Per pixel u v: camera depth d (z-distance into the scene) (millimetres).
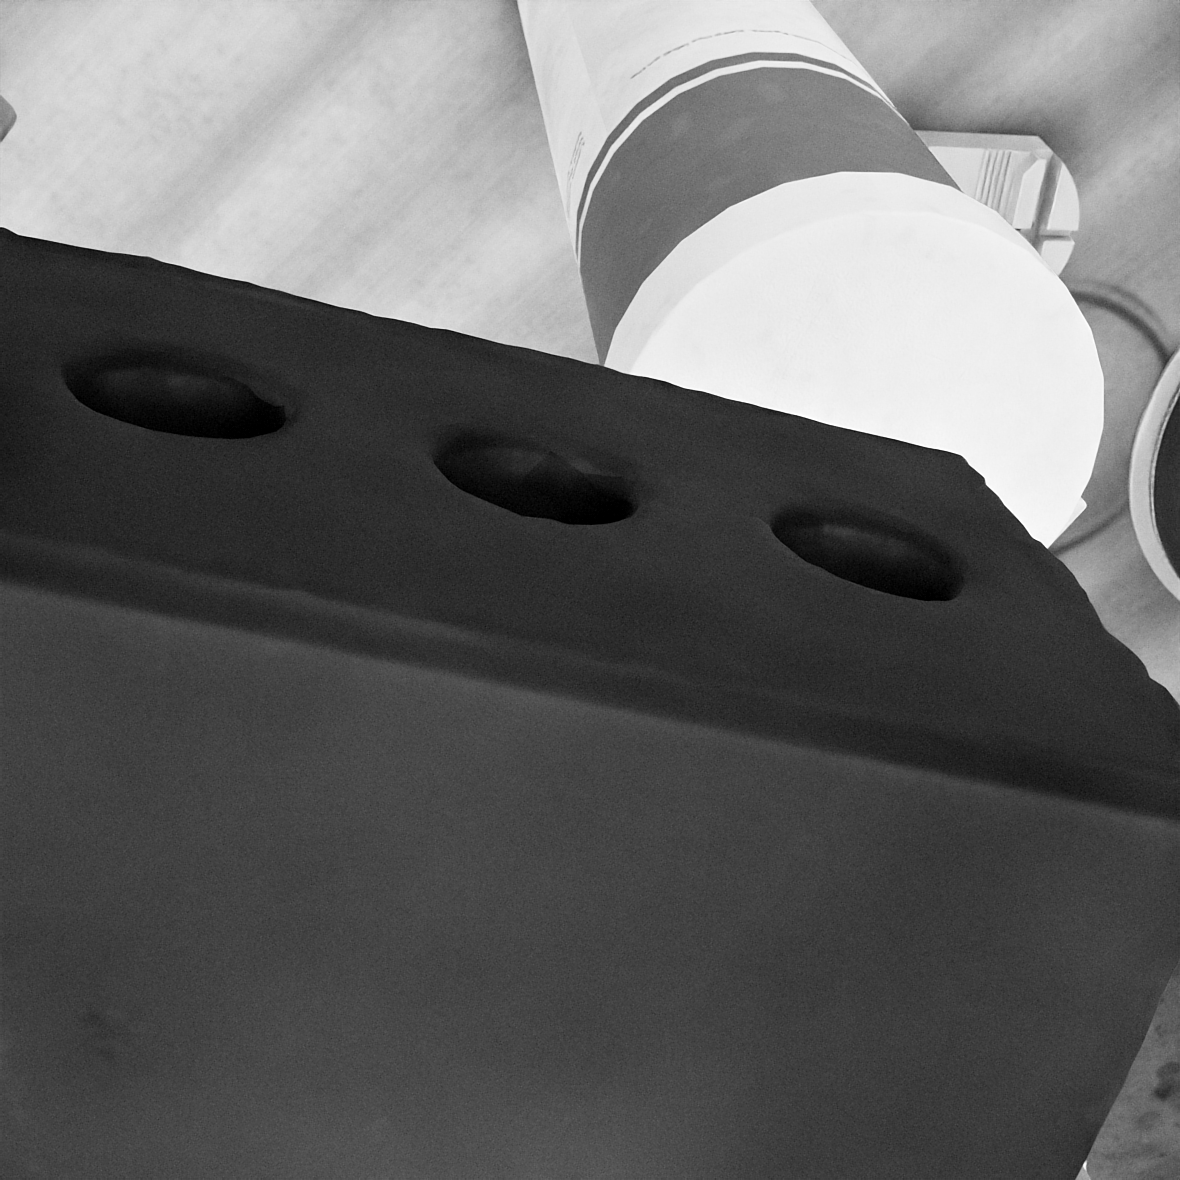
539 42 303
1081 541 488
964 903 84
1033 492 189
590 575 85
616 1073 86
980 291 174
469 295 422
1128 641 512
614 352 185
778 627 86
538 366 119
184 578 73
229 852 78
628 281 197
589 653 77
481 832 79
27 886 78
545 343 432
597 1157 88
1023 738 82
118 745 75
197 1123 85
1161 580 497
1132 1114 2165
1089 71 407
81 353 96
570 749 78
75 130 387
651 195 203
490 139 400
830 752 79
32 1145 85
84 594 72
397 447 96
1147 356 455
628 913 82
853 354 177
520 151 402
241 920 80
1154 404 462
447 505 89
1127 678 94
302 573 76
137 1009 82
